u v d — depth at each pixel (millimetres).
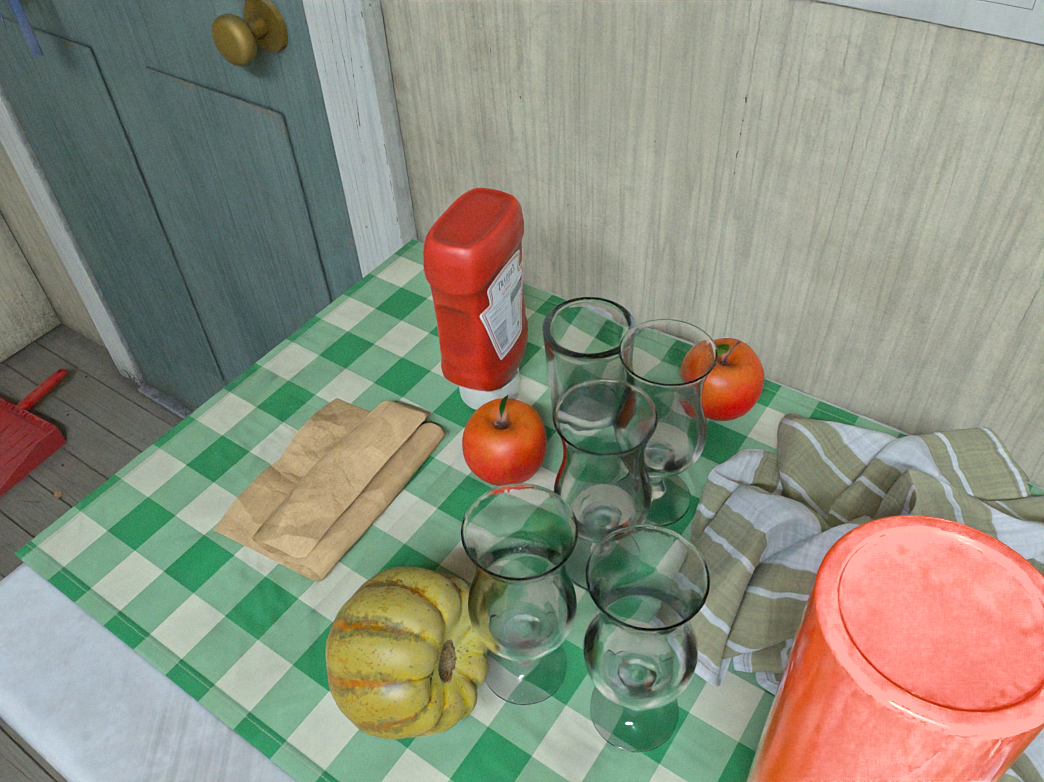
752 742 497
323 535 596
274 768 500
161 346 1750
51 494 1757
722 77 719
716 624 505
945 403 787
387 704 449
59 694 538
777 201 761
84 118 1349
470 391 677
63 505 1736
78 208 1572
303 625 563
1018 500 593
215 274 1427
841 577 275
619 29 747
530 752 499
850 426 632
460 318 606
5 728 1415
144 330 1751
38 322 2068
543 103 844
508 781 488
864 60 645
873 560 280
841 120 683
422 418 654
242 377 729
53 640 565
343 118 984
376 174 1012
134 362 1916
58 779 1353
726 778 484
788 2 651
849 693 257
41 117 1434
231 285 1406
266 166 1139
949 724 240
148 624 569
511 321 644
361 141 991
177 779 498
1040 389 725
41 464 1816
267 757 504
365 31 882
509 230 589
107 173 1419
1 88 1470
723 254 830
